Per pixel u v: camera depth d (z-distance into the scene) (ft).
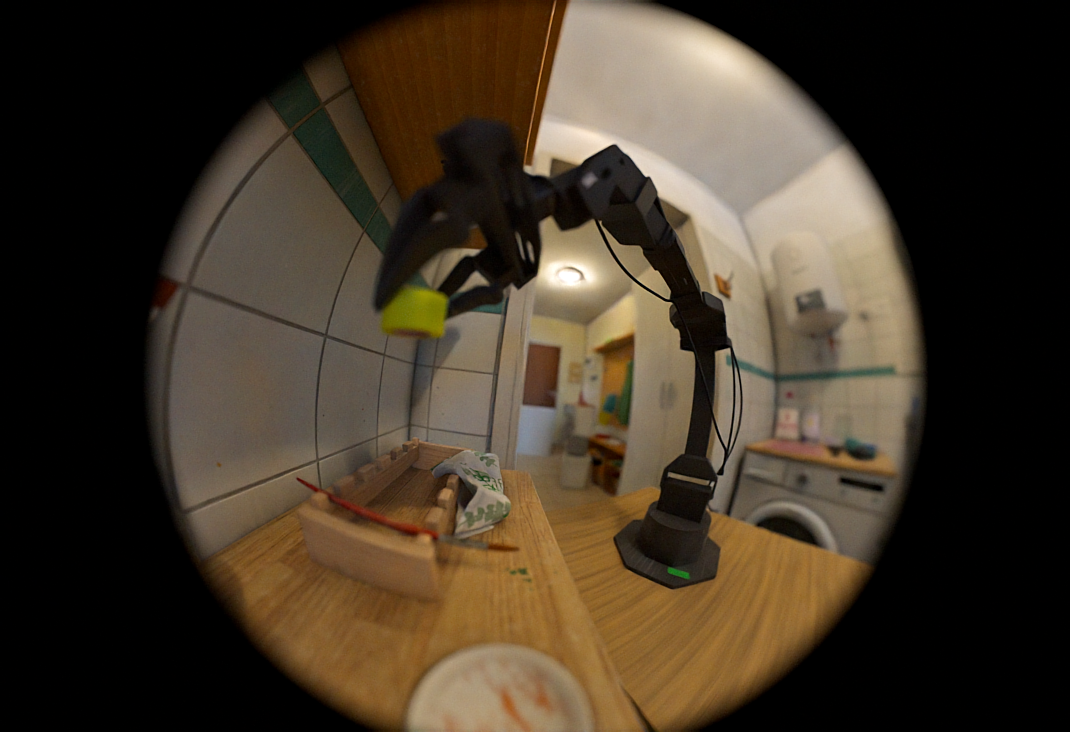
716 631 0.226
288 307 0.327
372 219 0.586
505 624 0.231
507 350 1.585
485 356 1.593
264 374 0.271
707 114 1.092
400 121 0.305
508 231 0.377
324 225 0.360
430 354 1.520
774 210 1.901
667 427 3.954
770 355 2.489
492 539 0.543
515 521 0.674
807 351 1.824
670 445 3.745
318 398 0.509
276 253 0.231
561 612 0.272
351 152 0.295
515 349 1.596
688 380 3.535
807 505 0.835
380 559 0.244
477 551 0.469
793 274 1.512
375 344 0.897
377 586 0.229
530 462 9.226
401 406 1.298
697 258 2.316
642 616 0.405
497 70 0.194
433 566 0.274
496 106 0.319
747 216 2.666
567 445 7.540
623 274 7.539
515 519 0.688
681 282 0.717
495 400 1.544
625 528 1.070
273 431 0.296
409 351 1.356
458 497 0.736
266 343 0.270
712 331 0.919
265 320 0.255
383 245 0.743
